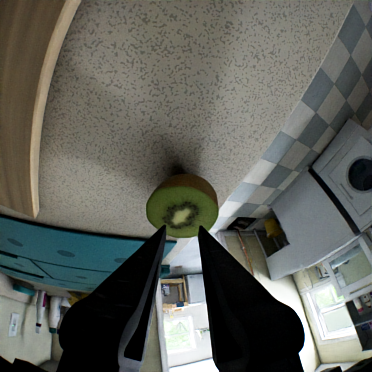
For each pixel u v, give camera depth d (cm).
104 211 15.9
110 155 11.3
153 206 11.8
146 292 5.8
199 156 12.5
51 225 17.0
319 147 136.3
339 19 5.0
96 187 13.4
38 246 20.2
